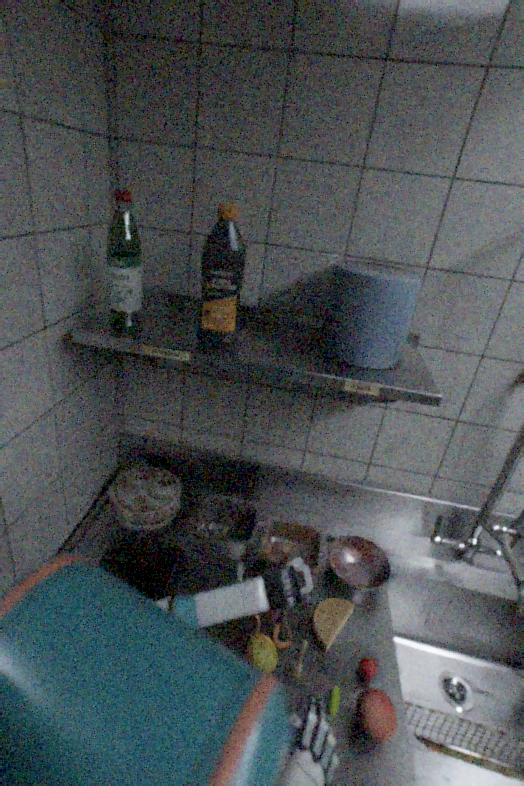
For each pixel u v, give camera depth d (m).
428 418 1.153
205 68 0.900
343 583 1.068
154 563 1.147
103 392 1.210
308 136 0.919
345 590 1.090
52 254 0.863
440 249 0.969
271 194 0.984
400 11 0.808
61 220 0.872
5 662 0.276
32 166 0.761
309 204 0.978
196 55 0.893
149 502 1.199
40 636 0.284
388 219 0.961
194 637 0.305
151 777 0.232
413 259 0.988
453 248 0.963
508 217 0.918
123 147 0.996
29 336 0.840
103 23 0.901
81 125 0.881
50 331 0.904
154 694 0.258
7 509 0.868
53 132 0.800
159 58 0.908
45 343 0.894
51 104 0.782
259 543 1.119
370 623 1.014
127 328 0.942
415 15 0.807
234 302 0.882
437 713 1.019
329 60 0.857
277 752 0.254
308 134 0.918
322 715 0.717
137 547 1.133
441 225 0.947
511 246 0.940
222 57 0.886
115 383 1.280
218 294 0.868
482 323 1.021
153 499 1.212
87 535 1.153
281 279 1.064
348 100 0.879
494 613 1.159
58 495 1.061
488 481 1.203
